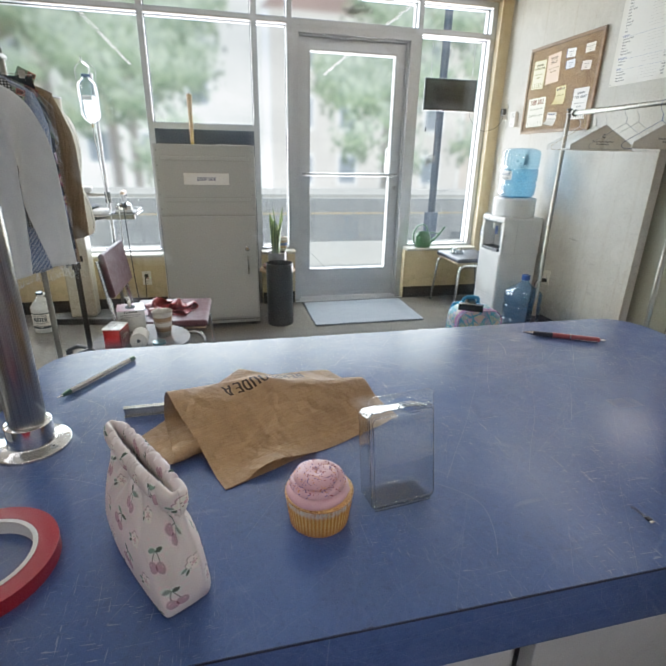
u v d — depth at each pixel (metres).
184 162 3.123
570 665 0.441
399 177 4.146
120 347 1.919
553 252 3.495
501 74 3.933
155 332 2.119
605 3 2.901
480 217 4.337
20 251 1.794
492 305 3.667
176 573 0.316
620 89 2.831
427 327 3.645
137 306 2.070
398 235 4.288
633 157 2.770
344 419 0.575
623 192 2.854
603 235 3.024
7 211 1.738
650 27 2.611
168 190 3.160
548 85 3.423
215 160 3.158
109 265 2.202
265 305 4.103
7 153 1.669
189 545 0.318
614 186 2.917
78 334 3.360
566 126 2.891
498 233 3.711
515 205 3.437
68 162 2.098
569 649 0.432
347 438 0.548
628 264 2.850
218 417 0.542
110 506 0.376
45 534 0.387
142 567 0.335
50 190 1.756
